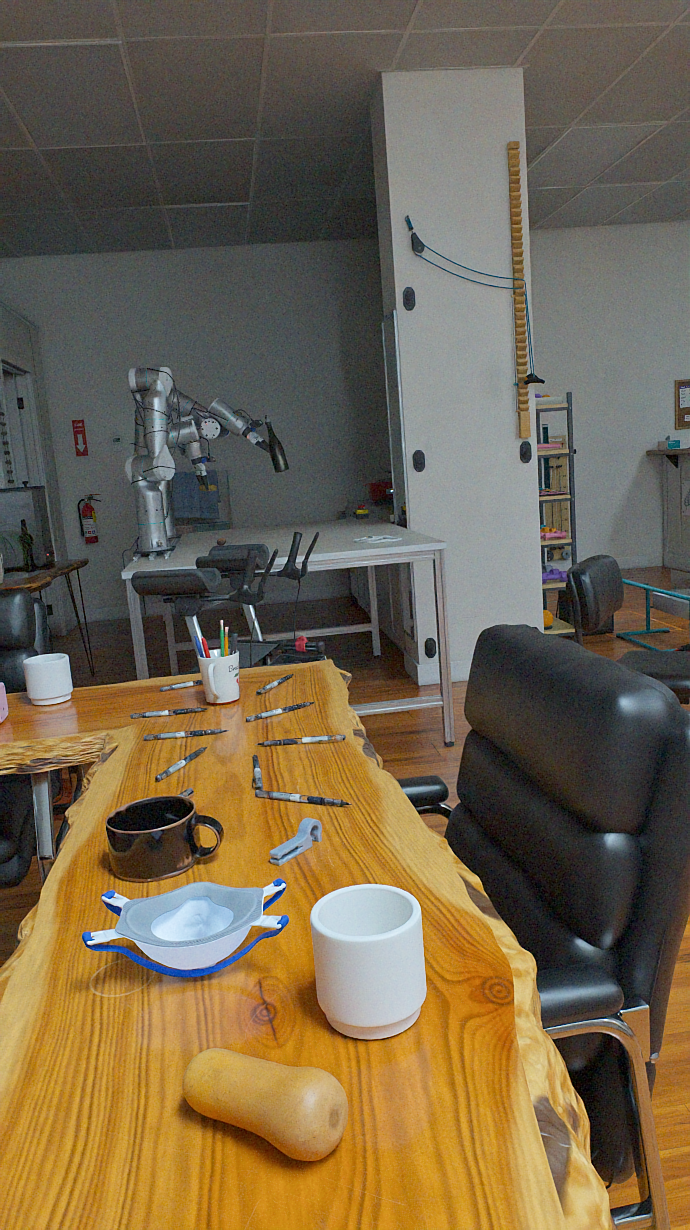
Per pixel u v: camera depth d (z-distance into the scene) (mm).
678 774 969
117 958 896
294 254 7400
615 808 985
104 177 5396
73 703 1921
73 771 2473
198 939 813
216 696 1788
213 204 6122
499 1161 604
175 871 1060
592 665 1098
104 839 1191
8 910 2625
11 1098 705
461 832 1373
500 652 1298
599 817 993
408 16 3701
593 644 5371
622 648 5212
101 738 1677
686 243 7785
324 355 7571
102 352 7347
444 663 3681
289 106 4540
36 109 4311
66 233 6562
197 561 3151
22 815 2066
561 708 1072
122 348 7361
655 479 8123
